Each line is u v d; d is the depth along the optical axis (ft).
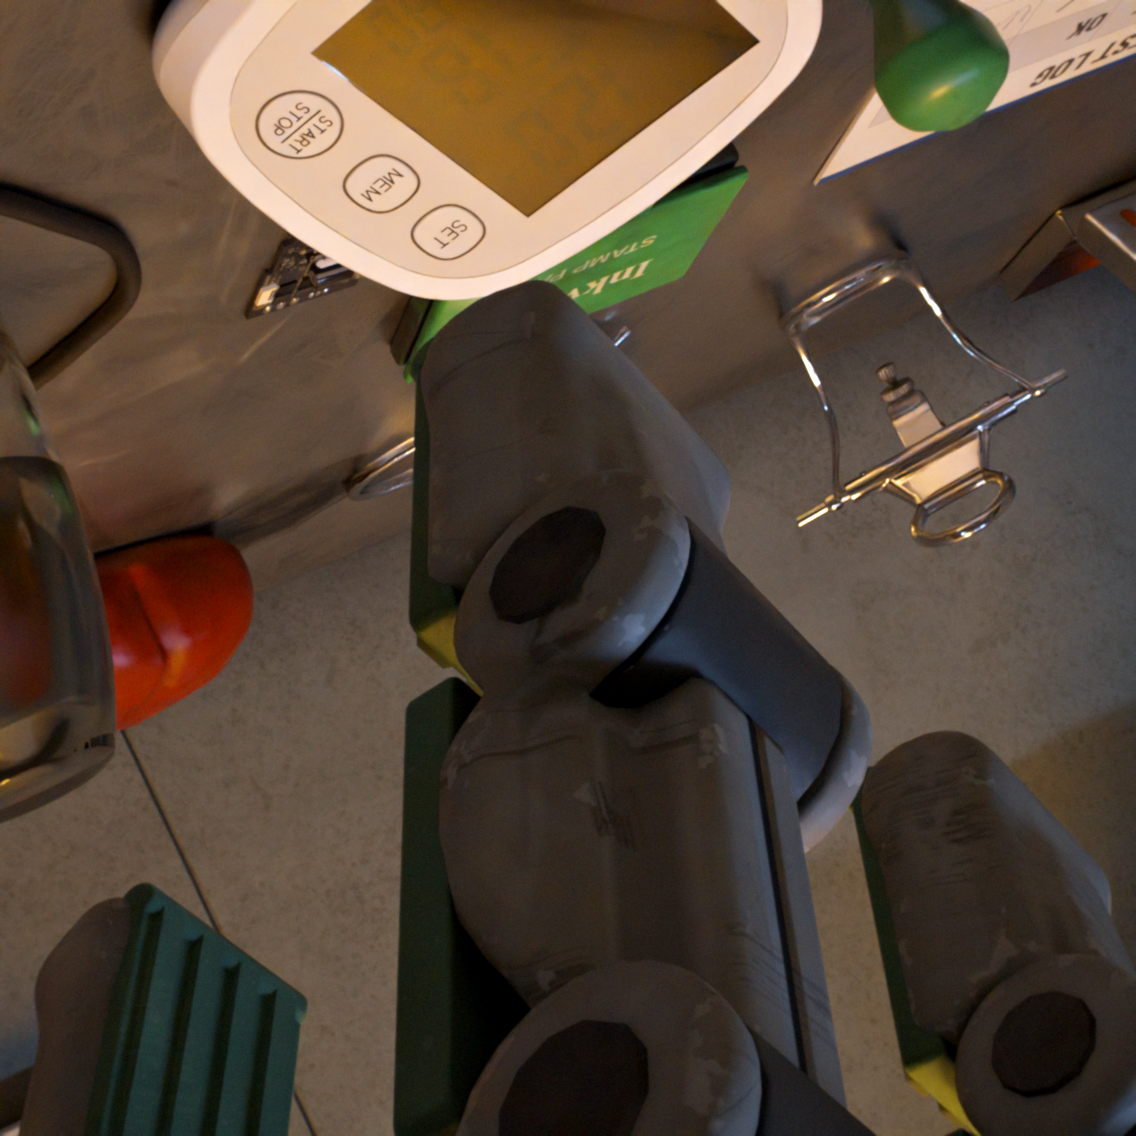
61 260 1.777
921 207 2.893
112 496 2.383
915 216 2.920
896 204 2.821
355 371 2.391
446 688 0.394
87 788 2.934
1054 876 0.537
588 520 0.390
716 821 0.353
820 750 0.403
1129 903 3.249
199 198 1.795
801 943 0.352
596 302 2.416
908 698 3.273
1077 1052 0.473
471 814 0.362
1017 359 3.522
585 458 0.431
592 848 0.348
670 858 0.350
